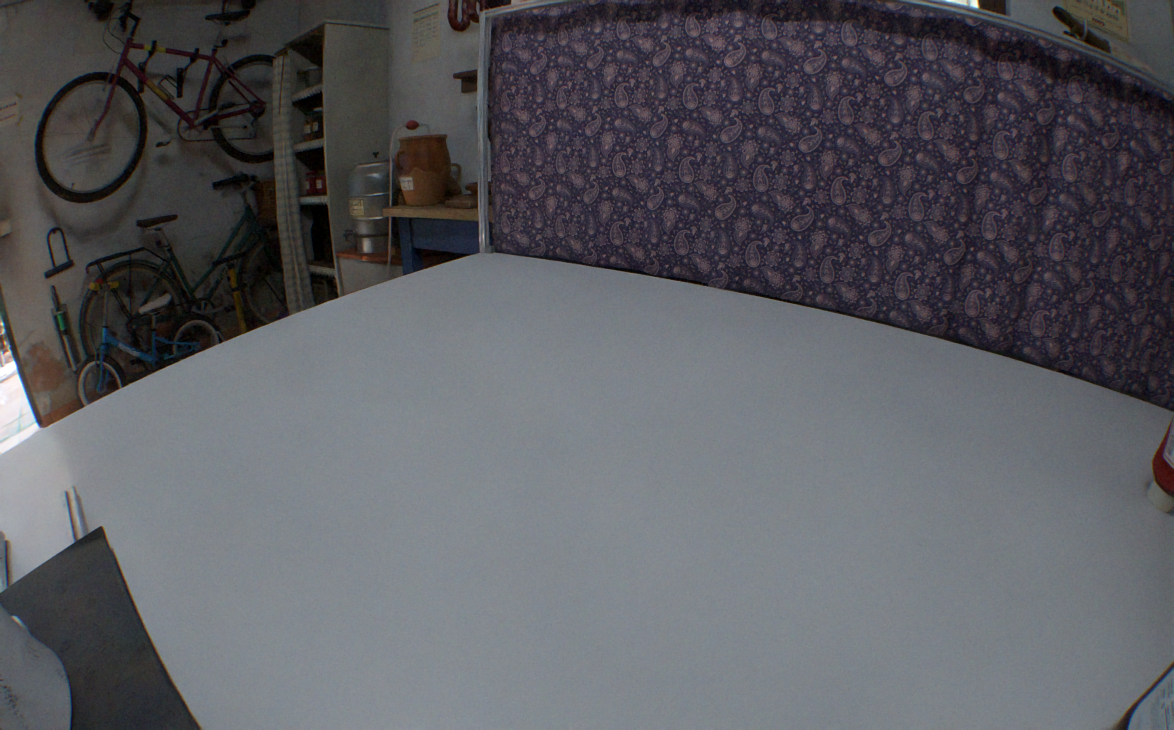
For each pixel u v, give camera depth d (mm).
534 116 1046
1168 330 487
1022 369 659
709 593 301
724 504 385
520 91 1033
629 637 269
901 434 479
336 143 1954
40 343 1340
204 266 2273
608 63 908
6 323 1160
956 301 761
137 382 520
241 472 380
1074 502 337
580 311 812
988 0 904
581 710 222
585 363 627
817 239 852
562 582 309
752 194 886
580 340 697
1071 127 504
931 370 640
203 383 533
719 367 628
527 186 1127
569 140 1033
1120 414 500
